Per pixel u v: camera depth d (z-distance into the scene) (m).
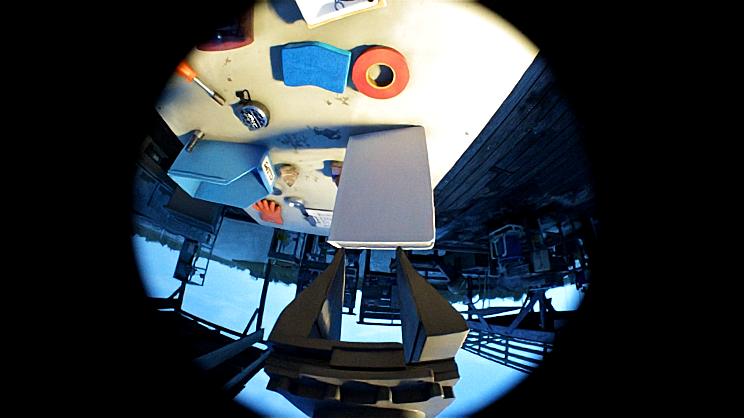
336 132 0.373
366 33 0.190
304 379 0.052
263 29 0.178
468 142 0.349
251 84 0.264
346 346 0.062
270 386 0.052
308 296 0.090
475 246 4.018
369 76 0.250
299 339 0.064
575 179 1.392
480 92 0.243
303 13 0.137
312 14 0.143
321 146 0.416
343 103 0.305
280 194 0.633
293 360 0.060
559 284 2.278
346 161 0.346
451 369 0.053
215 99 0.269
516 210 2.234
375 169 0.316
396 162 0.309
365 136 0.365
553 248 2.789
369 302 3.342
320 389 0.054
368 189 0.301
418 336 0.075
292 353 0.066
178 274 2.532
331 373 0.051
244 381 1.548
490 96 0.244
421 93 0.269
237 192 0.494
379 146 0.339
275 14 0.160
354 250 3.410
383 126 0.347
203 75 0.230
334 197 0.642
